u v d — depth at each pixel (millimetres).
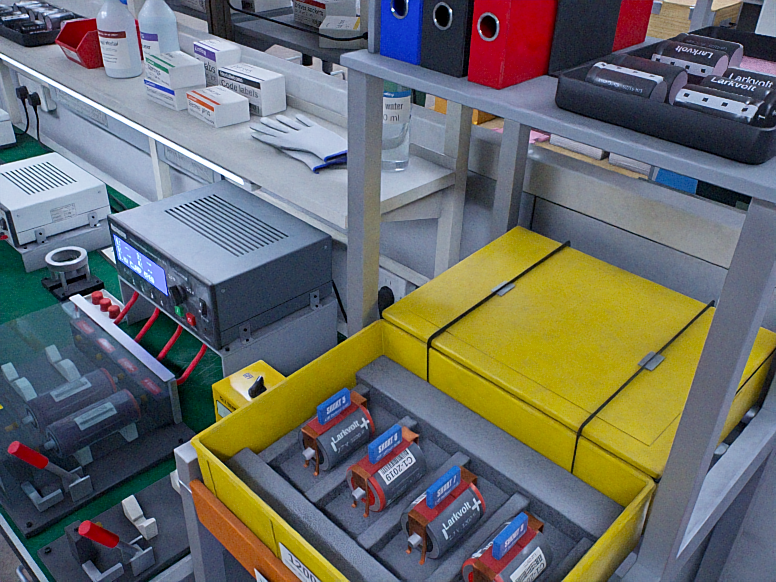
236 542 828
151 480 1222
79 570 1062
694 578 1214
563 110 668
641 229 1047
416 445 844
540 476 833
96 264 1800
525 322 952
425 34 754
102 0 1974
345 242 1491
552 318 957
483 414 912
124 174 2225
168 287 1353
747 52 817
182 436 1293
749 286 585
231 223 1456
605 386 852
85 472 1217
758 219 561
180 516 1146
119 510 1153
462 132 1155
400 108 1113
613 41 821
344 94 1390
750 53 815
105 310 1622
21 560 1109
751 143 558
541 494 813
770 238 559
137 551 1053
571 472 836
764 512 1075
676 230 1010
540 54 741
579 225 1120
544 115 655
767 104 590
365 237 916
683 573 1227
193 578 1252
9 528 1138
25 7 1878
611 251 1096
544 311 969
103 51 1517
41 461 1099
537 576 734
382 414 962
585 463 816
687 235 1001
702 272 1006
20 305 1642
